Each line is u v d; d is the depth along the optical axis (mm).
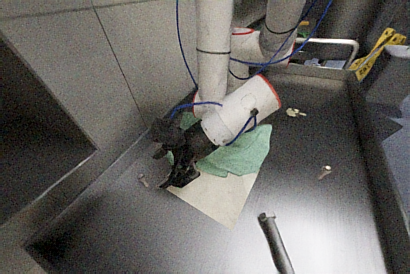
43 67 269
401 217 279
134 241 314
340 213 332
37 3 243
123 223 339
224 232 317
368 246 290
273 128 526
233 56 574
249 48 543
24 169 179
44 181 167
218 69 339
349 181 381
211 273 274
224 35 305
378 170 366
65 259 299
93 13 311
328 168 364
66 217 324
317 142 473
